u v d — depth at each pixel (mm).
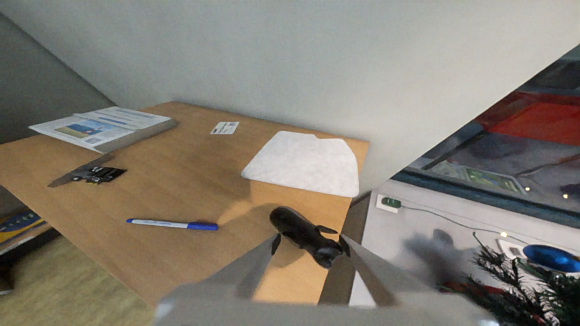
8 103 659
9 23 591
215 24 306
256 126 458
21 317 581
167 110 537
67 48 602
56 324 570
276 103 422
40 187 259
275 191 266
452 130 303
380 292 67
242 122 477
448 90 252
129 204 238
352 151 368
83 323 573
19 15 539
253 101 451
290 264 180
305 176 294
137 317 589
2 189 734
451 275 399
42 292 638
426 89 262
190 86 506
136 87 654
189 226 204
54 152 334
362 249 106
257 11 261
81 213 224
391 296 58
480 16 181
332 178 291
